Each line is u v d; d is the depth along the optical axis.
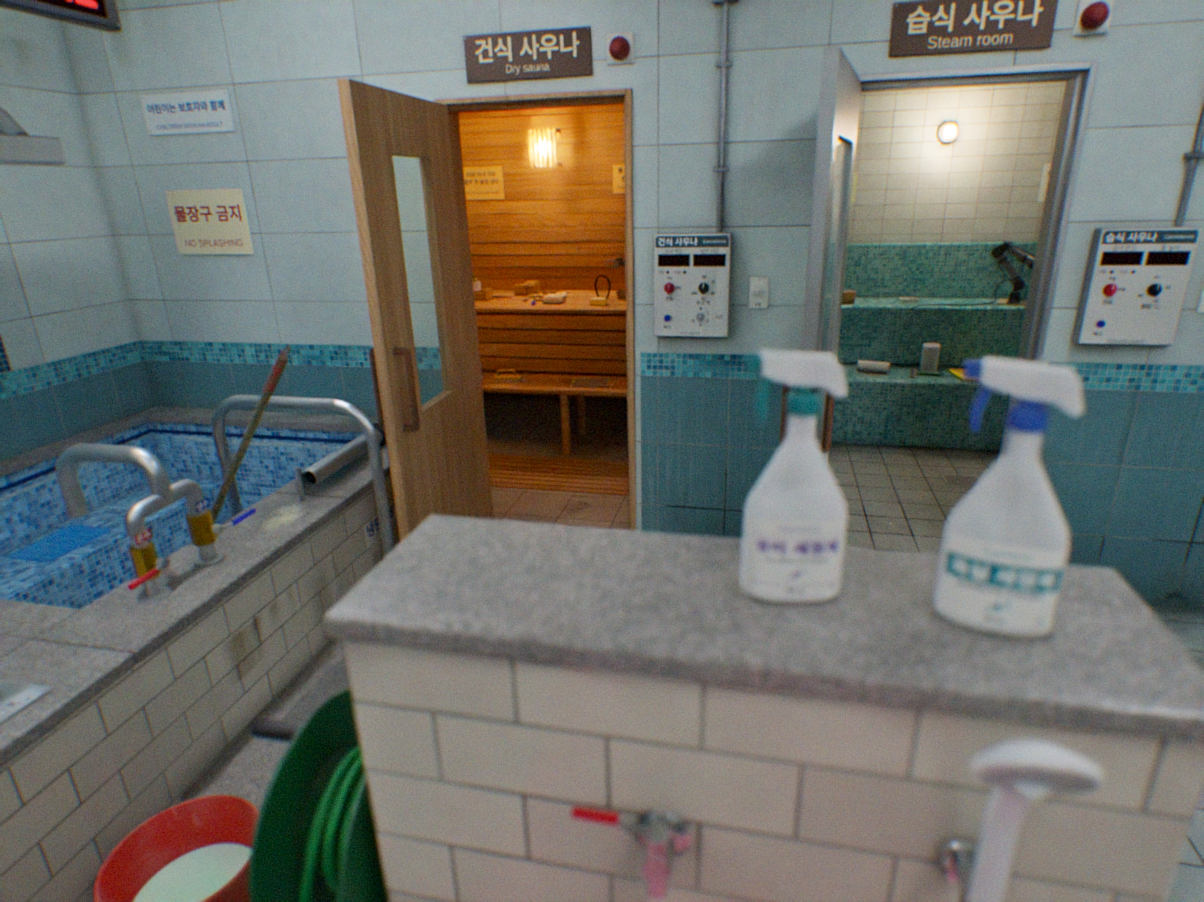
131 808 1.702
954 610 0.719
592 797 0.790
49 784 1.497
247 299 3.324
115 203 3.303
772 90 2.561
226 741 2.001
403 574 0.849
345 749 1.088
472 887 0.885
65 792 1.533
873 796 0.707
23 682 1.564
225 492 2.302
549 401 5.942
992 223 4.898
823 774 0.711
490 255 5.751
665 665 0.694
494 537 0.934
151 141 3.157
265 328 3.357
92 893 1.611
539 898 0.865
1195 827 1.911
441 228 2.790
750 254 2.769
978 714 0.638
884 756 0.689
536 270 5.710
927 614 0.744
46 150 2.507
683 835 0.767
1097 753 0.639
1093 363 2.634
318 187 3.060
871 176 4.961
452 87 2.798
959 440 4.608
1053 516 0.662
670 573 0.836
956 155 4.807
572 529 0.951
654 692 0.722
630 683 0.725
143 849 1.625
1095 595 0.770
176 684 1.815
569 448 4.714
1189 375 2.579
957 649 0.687
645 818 0.774
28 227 2.980
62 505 3.128
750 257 2.773
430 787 0.841
